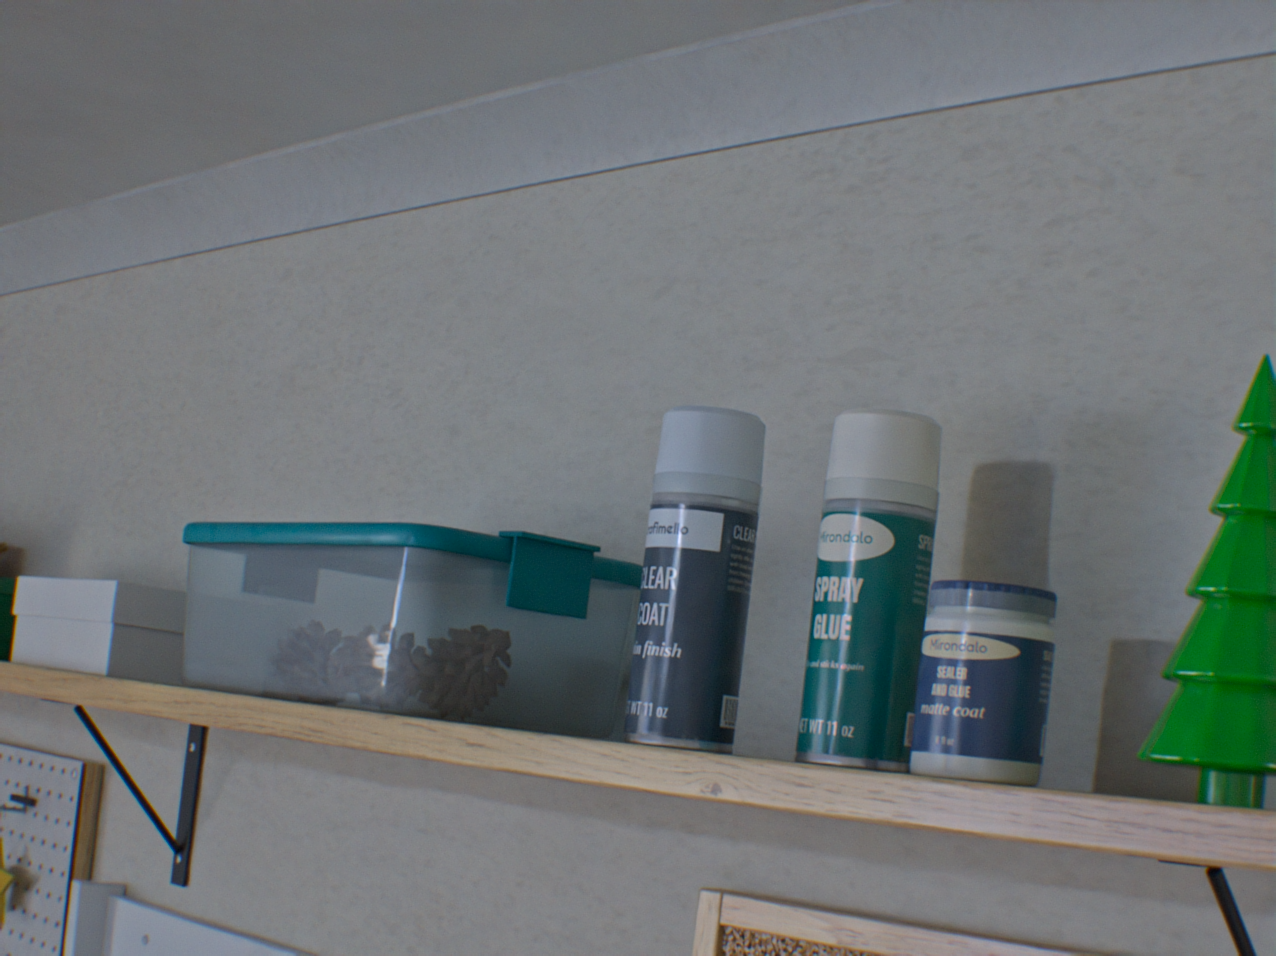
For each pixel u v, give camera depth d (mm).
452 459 1644
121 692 1492
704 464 1185
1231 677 916
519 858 1498
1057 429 1207
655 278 1500
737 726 1359
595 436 1519
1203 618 942
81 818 1964
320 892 1677
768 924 1276
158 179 1978
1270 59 1136
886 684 1108
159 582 1963
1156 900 1097
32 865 2013
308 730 1301
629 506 1477
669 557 1182
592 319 1545
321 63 1561
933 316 1295
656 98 1484
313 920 1677
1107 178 1210
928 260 1306
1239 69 1151
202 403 1961
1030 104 1265
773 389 1390
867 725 1103
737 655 1185
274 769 1758
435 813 1581
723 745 1176
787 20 1355
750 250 1431
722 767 1024
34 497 2206
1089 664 1160
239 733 1810
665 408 1467
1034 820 879
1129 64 1201
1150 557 1142
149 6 1463
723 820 1353
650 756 1064
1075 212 1224
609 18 1393
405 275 1741
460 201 1700
